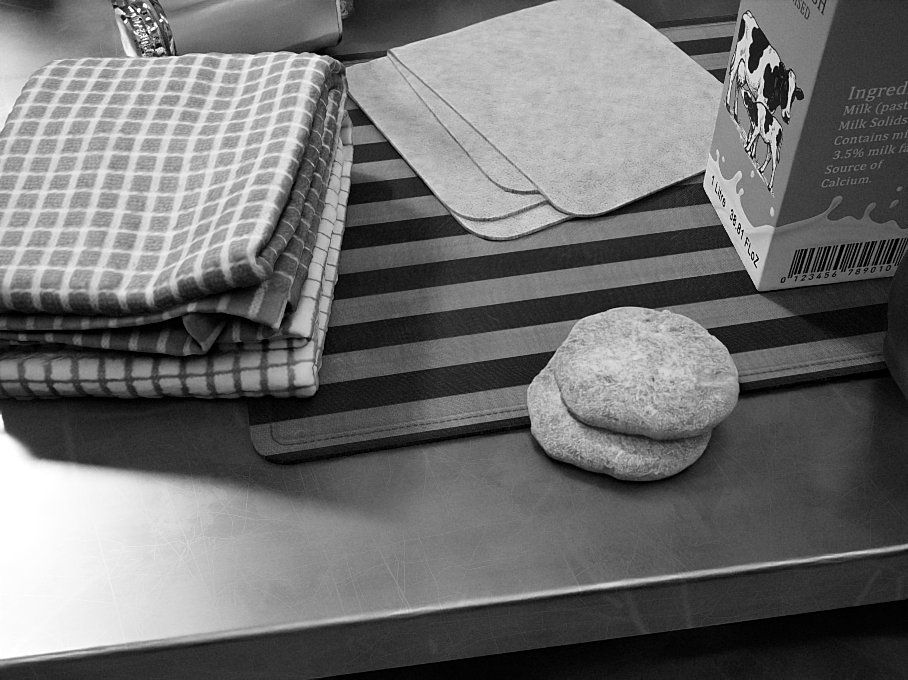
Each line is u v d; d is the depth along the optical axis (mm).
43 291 414
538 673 645
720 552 400
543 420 431
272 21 594
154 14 579
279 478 424
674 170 551
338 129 510
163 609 383
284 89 477
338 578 392
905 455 432
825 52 405
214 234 414
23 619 381
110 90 491
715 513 412
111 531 406
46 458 431
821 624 668
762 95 463
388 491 419
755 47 464
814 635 663
